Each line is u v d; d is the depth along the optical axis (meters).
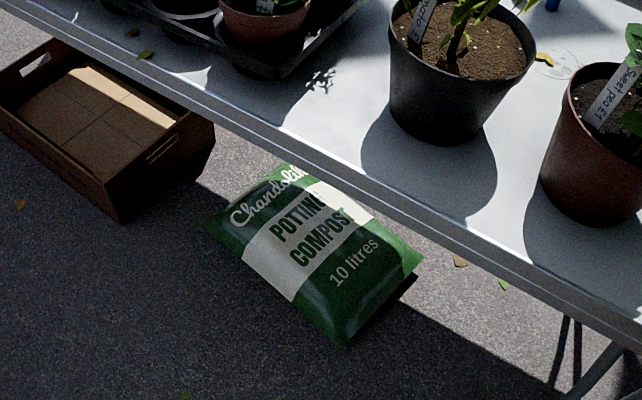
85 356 1.024
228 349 1.064
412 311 1.148
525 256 0.430
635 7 0.685
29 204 1.218
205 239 1.208
